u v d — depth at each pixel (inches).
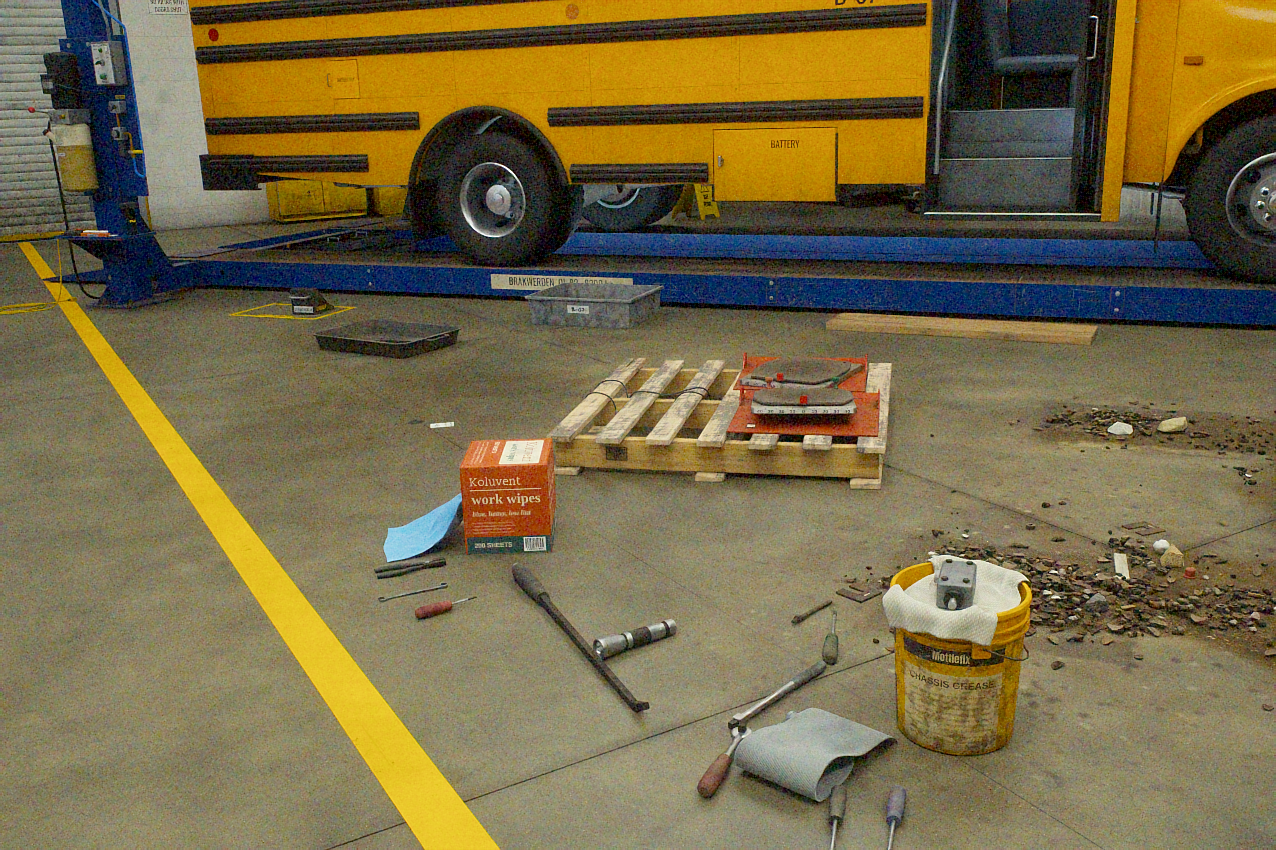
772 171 234.84
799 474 136.82
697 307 250.38
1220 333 207.83
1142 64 209.83
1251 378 176.33
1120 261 276.37
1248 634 95.32
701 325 230.82
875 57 221.46
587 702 88.51
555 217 260.84
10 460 155.92
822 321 230.70
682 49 235.31
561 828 73.35
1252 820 71.82
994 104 292.13
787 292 240.07
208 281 298.17
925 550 115.23
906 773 77.97
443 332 223.73
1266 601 100.28
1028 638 96.31
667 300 250.81
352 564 116.65
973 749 79.46
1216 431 150.58
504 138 257.68
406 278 274.87
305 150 276.61
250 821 75.16
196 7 277.34
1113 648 94.13
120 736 85.94
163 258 287.27
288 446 158.01
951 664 77.65
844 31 222.36
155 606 108.33
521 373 195.54
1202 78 206.79
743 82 232.36
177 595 110.62
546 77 248.19
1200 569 108.60
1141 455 142.07
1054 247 283.11
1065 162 229.90
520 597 107.58
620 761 80.51
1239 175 209.49
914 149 223.22
